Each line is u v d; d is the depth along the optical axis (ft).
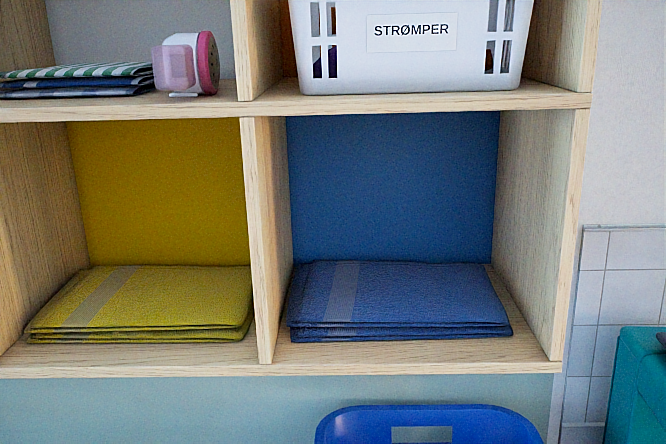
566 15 1.930
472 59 1.920
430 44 1.903
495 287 2.779
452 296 2.519
